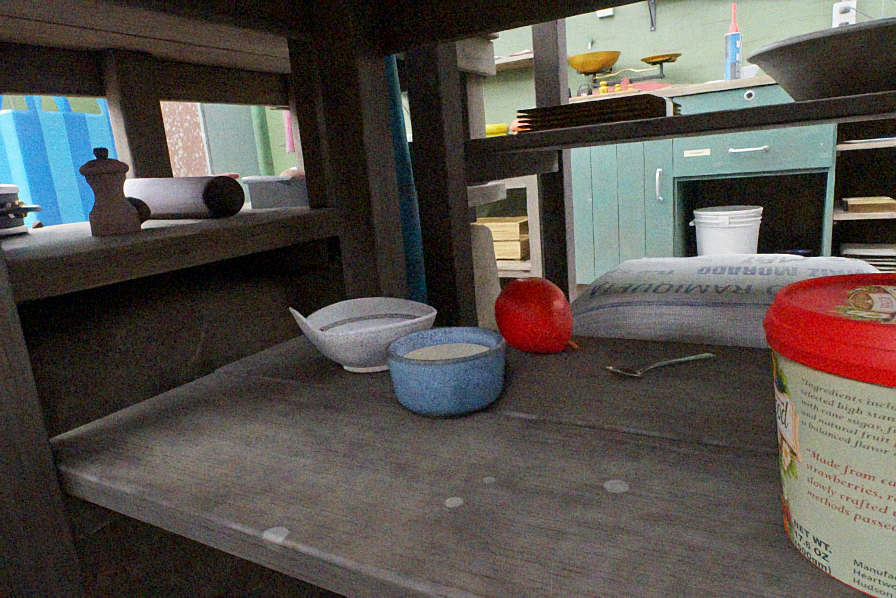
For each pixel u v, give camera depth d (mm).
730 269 927
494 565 278
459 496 338
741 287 813
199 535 350
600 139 759
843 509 238
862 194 2512
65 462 427
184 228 695
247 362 629
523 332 548
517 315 547
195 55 1159
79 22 876
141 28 937
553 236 1259
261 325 739
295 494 356
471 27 671
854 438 227
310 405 494
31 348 536
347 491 354
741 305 761
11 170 1420
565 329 549
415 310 619
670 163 2310
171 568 641
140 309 635
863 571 238
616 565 270
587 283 2585
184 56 1159
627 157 2385
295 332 790
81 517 447
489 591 261
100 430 481
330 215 829
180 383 646
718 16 2636
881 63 687
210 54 1161
